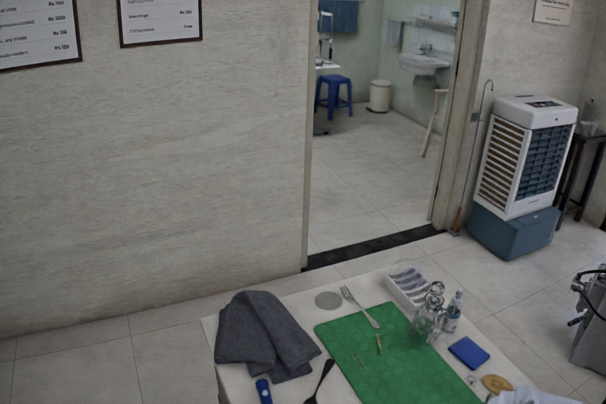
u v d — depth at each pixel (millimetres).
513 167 2368
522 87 2575
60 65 1447
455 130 2563
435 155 4058
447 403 715
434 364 799
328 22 4732
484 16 2222
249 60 1771
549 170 2506
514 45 2382
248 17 1683
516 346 1942
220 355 792
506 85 2500
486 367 792
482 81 2395
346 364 801
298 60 1864
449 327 869
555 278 2414
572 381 1721
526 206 2535
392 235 2822
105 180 1728
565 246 2724
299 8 1754
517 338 1990
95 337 1910
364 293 997
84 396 1604
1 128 1440
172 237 1992
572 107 2345
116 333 1949
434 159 3970
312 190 3343
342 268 2501
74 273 1845
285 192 2154
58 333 1902
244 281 2301
